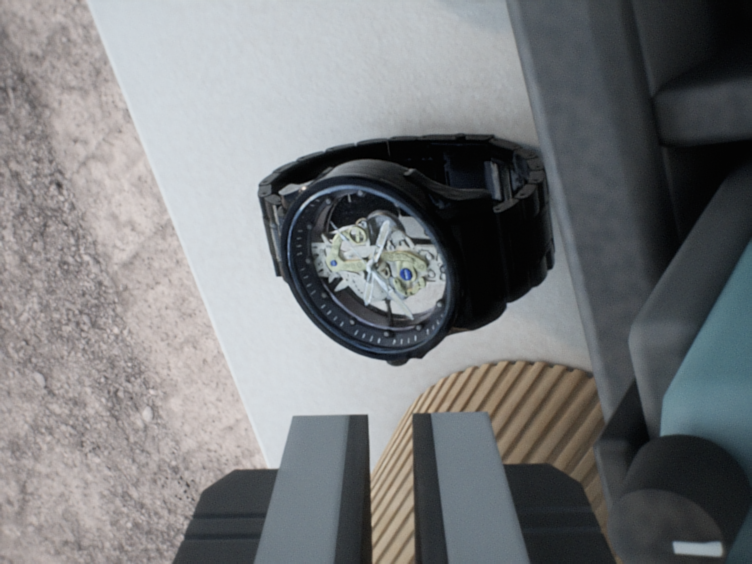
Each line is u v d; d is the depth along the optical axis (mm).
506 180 277
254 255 335
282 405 356
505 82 275
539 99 204
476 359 314
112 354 1536
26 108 1411
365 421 104
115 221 1425
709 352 143
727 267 170
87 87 1351
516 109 276
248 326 348
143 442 1586
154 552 1684
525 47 201
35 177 1456
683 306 160
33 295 1558
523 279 247
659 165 204
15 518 1811
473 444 97
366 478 96
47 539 1795
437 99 285
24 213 1495
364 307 265
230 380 1454
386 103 292
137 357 1516
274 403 357
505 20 268
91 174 1409
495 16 268
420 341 252
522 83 273
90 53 1326
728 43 214
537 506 94
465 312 244
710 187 213
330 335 261
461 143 283
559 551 86
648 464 131
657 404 162
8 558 1871
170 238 1395
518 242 244
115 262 1457
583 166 205
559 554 85
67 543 1776
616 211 206
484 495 86
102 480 1666
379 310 264
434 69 282
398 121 293
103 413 1599
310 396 349
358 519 82
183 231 343
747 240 177
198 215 338
